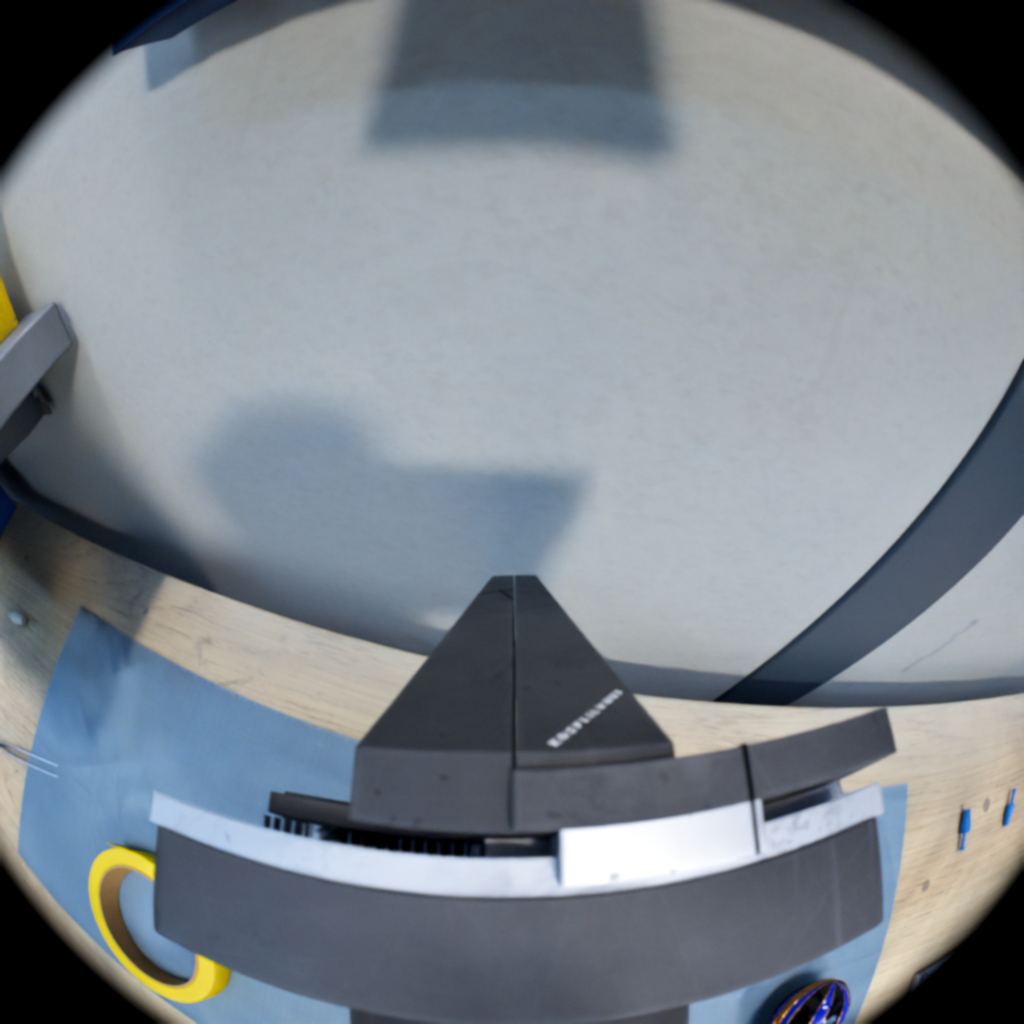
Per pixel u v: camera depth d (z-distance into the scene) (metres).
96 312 0.114
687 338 0.098
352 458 0.158
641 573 0.179
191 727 0.194
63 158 0.054
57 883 0.095
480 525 0.174
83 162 0.060
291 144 0.071
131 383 0.145
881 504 0.120
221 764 0.184
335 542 0.210
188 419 0.158
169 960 0.097
